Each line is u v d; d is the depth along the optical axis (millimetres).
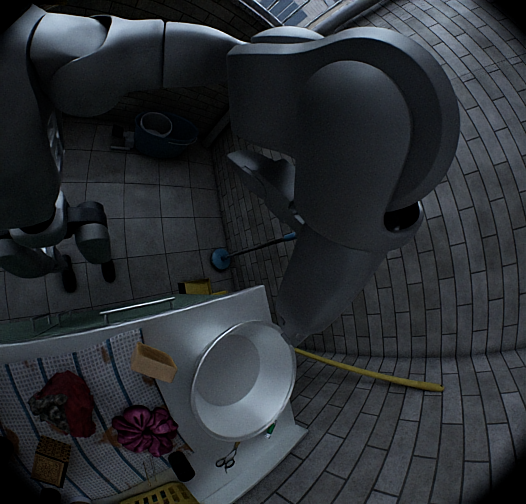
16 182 81
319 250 75
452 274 455
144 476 141
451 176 429
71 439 102
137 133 912
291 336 139
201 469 212
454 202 435
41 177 110
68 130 695
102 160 871
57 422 85
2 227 114
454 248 449
